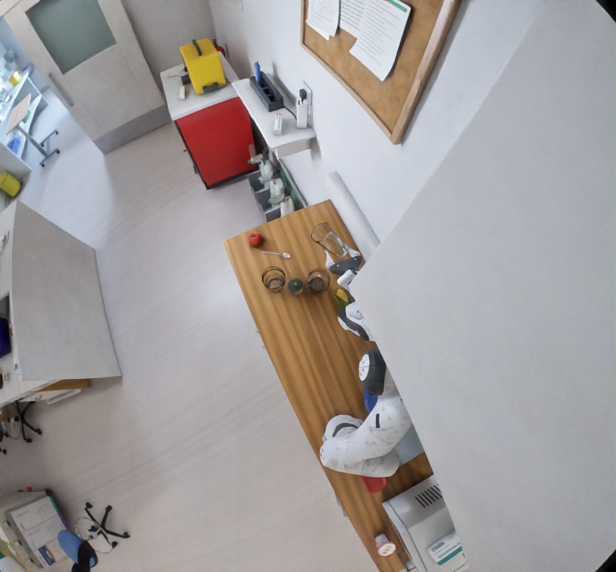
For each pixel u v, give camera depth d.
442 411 0.355
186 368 1.968
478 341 0.228
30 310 1.165
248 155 2.069
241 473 1.764
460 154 0.164
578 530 0.089
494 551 0.254
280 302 1.192
